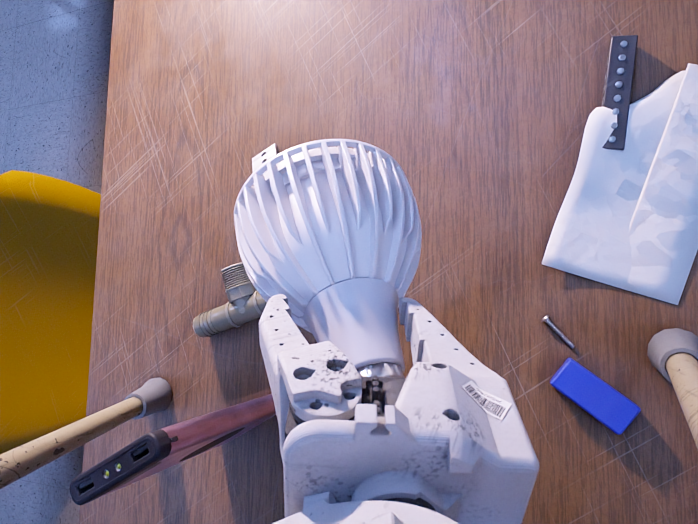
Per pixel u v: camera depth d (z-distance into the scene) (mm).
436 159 375
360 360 190
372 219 211
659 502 303
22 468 291
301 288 212
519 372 339
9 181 583
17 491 1506
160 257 461
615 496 311
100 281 485
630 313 318
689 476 298
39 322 632
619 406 305
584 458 319
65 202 641
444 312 361
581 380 314
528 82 356
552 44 352
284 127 426
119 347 468
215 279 437
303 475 123
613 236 324
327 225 206
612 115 322
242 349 420
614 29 338
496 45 367
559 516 321
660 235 315
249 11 452
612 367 319
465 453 116
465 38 376
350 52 410
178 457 313
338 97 410
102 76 1551
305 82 423
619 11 338
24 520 1484
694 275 308
